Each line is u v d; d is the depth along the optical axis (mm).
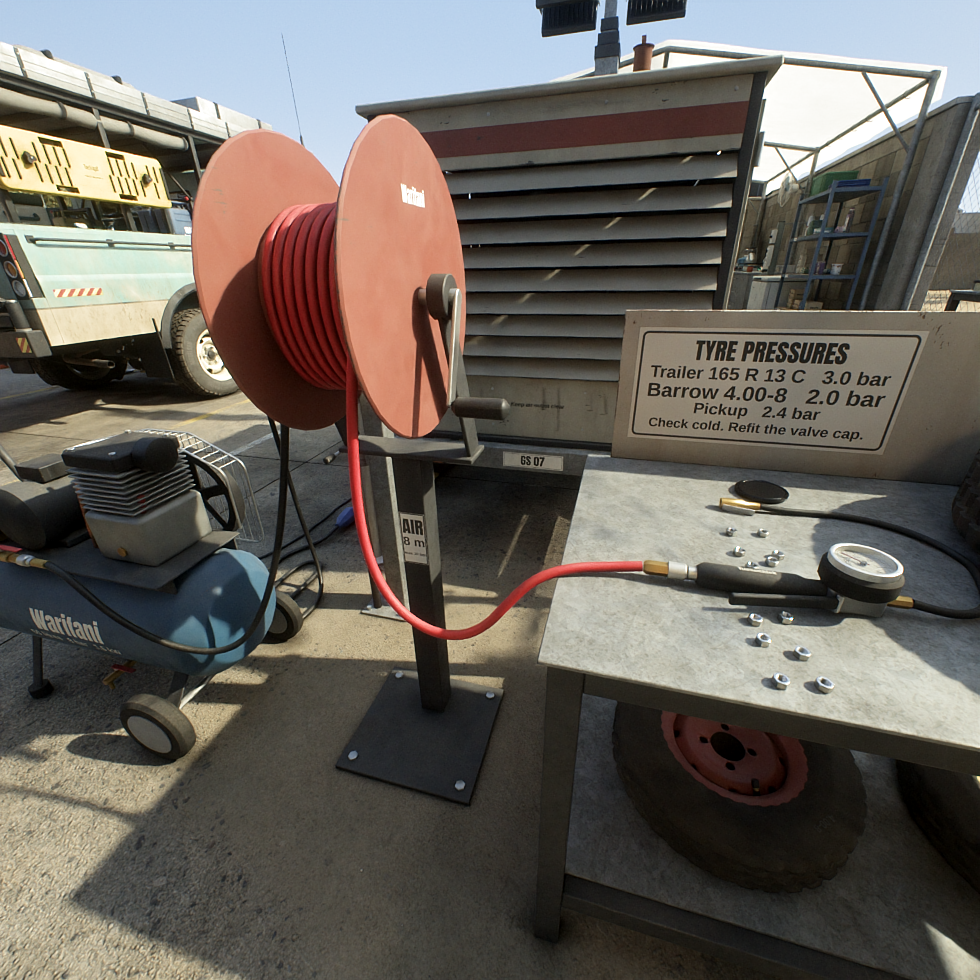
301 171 640
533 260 1307
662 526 731
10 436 3245
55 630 1073
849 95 4561
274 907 814
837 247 5651
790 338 816
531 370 1443
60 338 2926
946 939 637
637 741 808
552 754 559
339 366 622
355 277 486
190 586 999
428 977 731
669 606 560
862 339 788
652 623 534
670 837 721
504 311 1379
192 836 919
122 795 994
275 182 597
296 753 1074
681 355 874
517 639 1392
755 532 711
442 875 853
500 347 1442
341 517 1983
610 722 948
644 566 601
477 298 1410
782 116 5281
